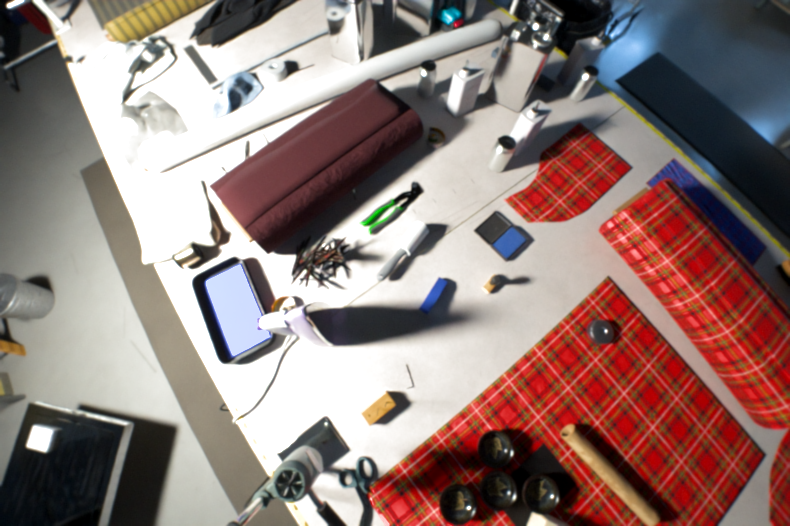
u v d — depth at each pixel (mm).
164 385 1609
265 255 905
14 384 1580
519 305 868
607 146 1056
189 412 1564
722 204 992
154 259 866
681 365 815
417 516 698
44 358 1633
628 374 807
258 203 814
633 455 741
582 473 728
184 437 1529
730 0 2924
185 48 1192
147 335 1688
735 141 2235
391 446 749
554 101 1121
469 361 818
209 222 909
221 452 1507
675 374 807
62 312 1723
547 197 981
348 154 873
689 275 758
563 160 1030
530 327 848
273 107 1004
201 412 1566
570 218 958
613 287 887
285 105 1016
